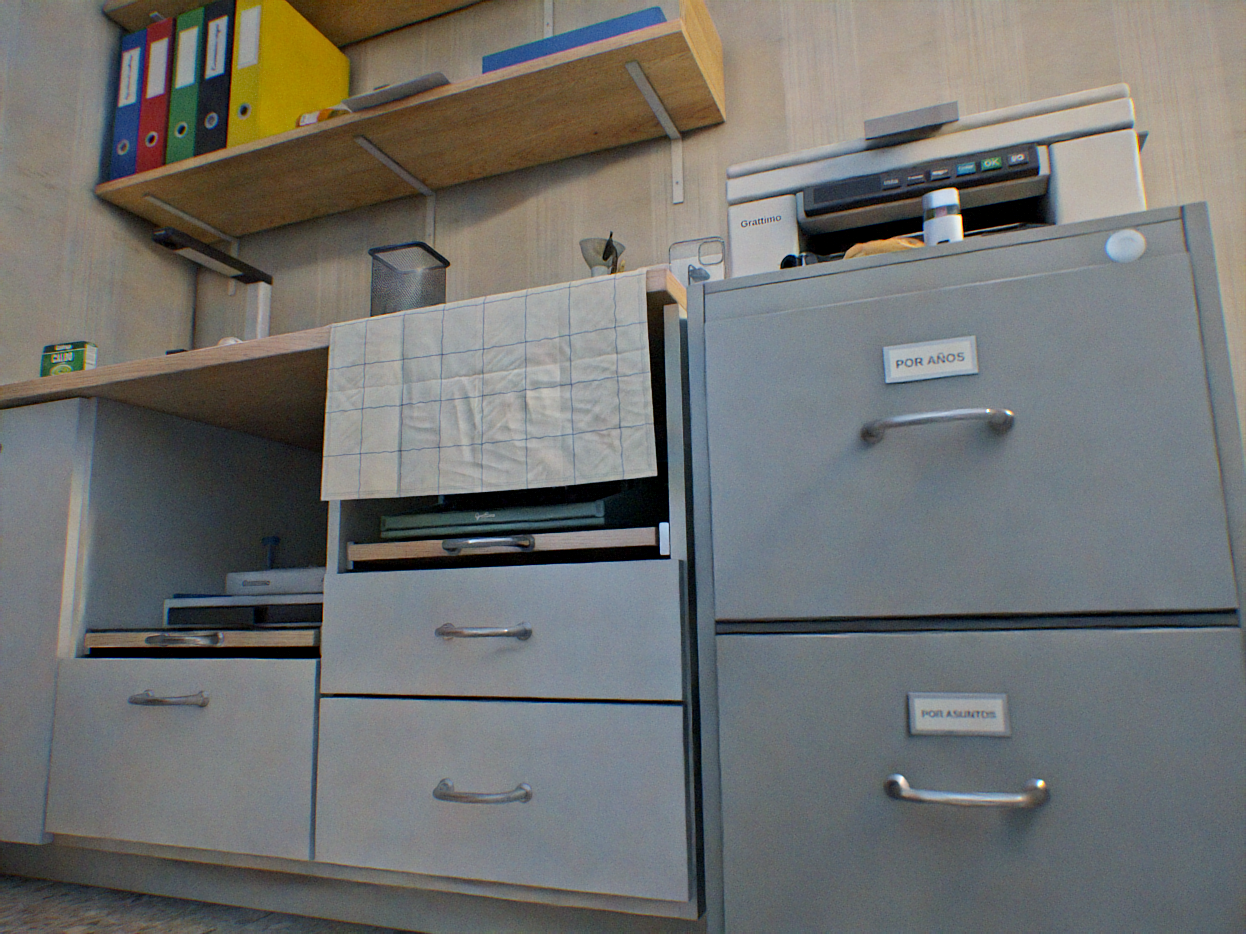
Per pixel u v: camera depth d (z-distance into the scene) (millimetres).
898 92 1474
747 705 790
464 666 947
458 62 1845
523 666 920
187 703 1056
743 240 1018
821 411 806
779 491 809
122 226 1860
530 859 884
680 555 894
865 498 779
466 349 977
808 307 842
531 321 951
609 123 1572
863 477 782
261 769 1028
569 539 944
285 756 1018
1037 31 1402
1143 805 665
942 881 709
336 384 1038
